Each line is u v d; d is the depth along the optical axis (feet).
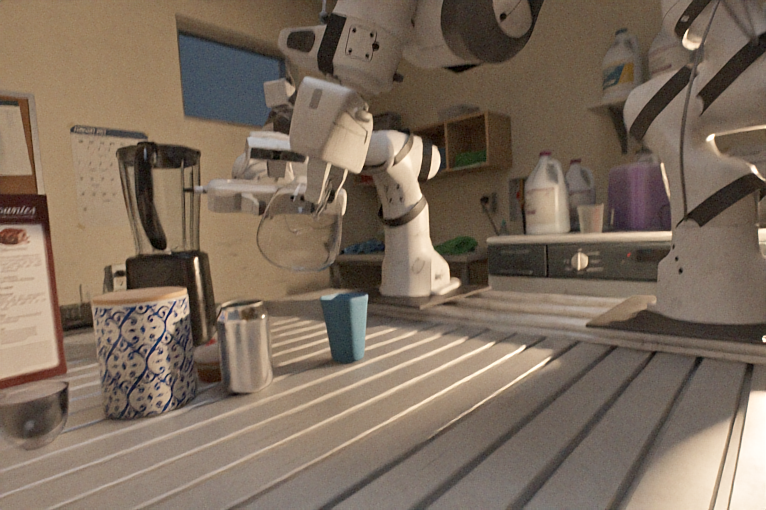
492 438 1.329
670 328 2.010
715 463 1.119
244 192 1.968
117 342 1.588
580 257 4.388
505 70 7.628
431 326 2.863
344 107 1.352
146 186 2.251
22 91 5.379
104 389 1.634
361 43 1.466
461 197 8.500
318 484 1.138
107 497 1.123
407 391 1.750
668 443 1.234
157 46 6.538
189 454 1.349
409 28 1.611
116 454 1.358
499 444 1.336
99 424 1.584
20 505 1.102
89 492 1.153
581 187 5.908
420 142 3.451
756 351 1.817
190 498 1.103
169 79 6.675
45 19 5.531
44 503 1.107
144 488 1.157
